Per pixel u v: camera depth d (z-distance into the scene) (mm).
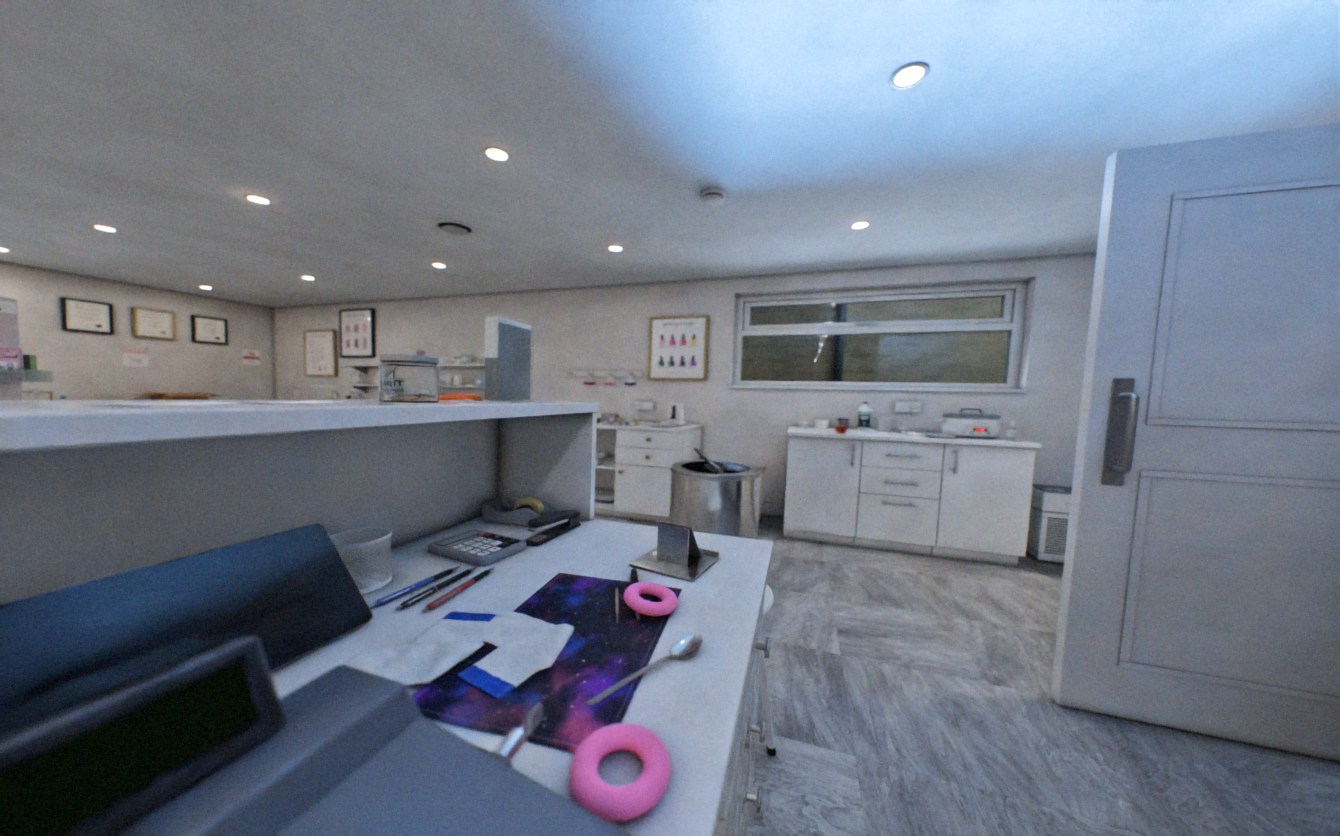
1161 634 1094
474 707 376
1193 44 989
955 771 961
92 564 433
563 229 2193
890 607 1714
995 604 1759
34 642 320
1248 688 1044
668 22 961
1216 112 1215
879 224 2043
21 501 391
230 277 3318
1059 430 2459
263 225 2229
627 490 2776
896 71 1088
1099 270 1110
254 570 449
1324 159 960
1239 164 1004
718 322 3049
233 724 233
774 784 919
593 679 417
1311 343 982
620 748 329
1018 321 2575
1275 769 985
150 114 1331
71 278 3292
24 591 395
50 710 307
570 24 972
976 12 920
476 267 2903
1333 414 977
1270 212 992
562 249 2500
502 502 959
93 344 3412
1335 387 974
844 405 2815
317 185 1775
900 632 1531
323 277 3256
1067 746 1038
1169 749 1036
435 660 433
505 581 630
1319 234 969
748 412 3015
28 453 393
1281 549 1016
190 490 499
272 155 1552
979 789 918
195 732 221
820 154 1468
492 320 789
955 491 2188
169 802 208
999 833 825
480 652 456
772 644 1439
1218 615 1058
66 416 259
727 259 2615
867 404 2692
